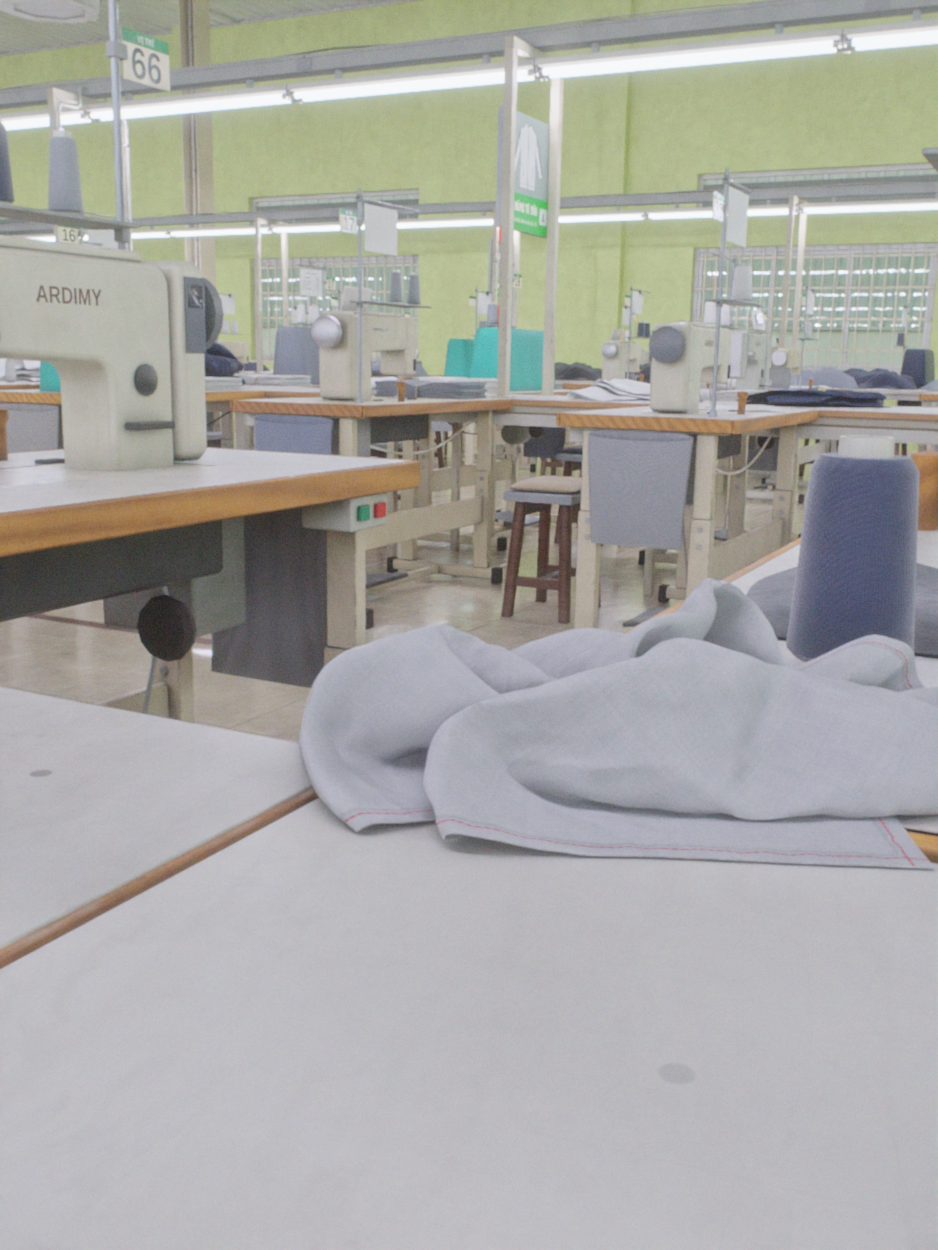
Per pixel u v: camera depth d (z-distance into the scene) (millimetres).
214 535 1668
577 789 403
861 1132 239
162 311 1600
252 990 288
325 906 334
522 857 369
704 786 396
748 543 3996
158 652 1584
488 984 293
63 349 1456
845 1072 259
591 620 3727
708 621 463
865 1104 248
